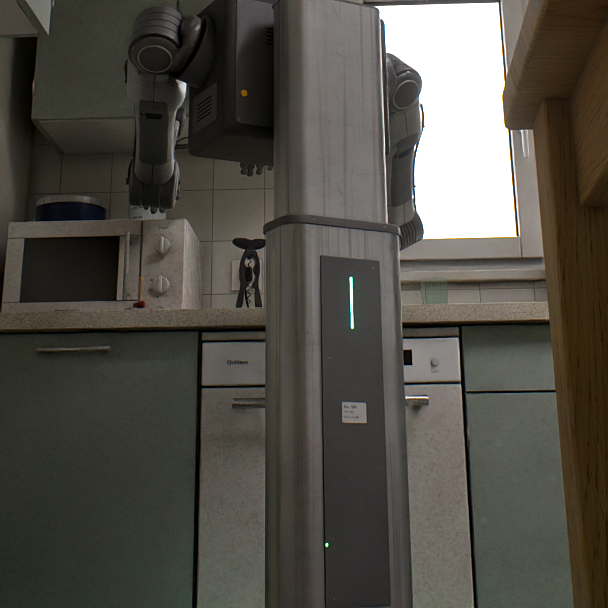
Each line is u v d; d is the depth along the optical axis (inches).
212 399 109.99
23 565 105.87
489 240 138.16
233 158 95.41
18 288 122.95
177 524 106.53
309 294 81.73
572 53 31.74
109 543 106.21
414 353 110.52
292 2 90.68
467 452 108.57
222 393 110.15
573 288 32.85
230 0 93.34
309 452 77.82
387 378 82.25
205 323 111.55
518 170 141.12
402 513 79.36
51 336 113.33
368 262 84.62
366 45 91.96
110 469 108.56
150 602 104.25
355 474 78.66
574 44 31.15
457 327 111.50
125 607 104.19
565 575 103.47
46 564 105.81
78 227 125.07
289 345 80.42
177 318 111.85
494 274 135.18
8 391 111.60
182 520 106.64
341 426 79.37
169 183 104.43
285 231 83.50
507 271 135.24
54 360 112.47
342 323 82.03
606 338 32.31
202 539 105.53
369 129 89.41
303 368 79.73
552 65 32.55
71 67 134.23
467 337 111.44
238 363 110.92
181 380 111.22
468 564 103.74
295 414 78.63
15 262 123.99
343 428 79.39
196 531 107.21
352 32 91.77
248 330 114.23
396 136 104.28
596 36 30.66
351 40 91.47
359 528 77.50
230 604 103.45
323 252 83.34
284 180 86.01
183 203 140.97
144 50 92.94
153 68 93.95
